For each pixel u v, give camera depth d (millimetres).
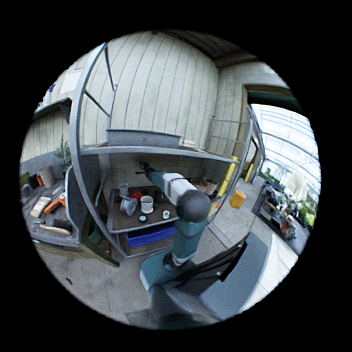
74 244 207
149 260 361
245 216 1595
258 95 471
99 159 697
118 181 908
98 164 686
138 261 709
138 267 639
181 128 947
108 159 678
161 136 390
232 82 526
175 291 114
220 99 833
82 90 77
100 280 315
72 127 120
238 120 728
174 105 762
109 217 514
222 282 61
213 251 910
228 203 2062
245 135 1762
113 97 425
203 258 822
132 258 724
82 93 85
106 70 238
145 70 408
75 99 79
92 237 501
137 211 639
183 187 247
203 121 1017
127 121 663
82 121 429
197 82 661
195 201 190
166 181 285
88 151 204
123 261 652
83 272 277
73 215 221
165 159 1061
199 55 349
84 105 357
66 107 213
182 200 208
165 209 718
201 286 75
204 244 1029
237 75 387
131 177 966
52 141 286
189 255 244
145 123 752
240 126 731
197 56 365
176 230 248
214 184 896
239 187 3255
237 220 1486
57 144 345
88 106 387
